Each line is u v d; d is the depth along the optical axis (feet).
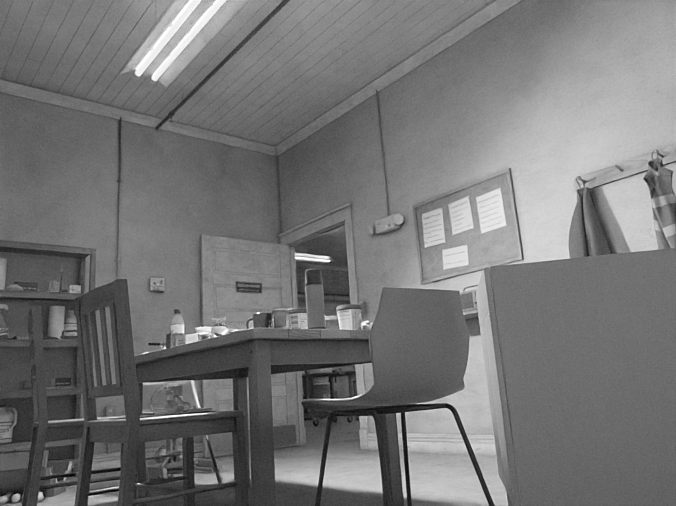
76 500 6.826
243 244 19.186
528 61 13.302
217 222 19.273
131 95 17.117
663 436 5.818
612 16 11.824
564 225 12.218
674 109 10.715
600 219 11.620
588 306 6.217
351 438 20.365
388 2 13.782
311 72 16.555
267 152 21.197
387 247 16.395
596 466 5.871
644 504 5.720
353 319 8.191
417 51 15.880
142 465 8.405
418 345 6.004
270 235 20.494
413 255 15.572
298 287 40.091
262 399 6.992
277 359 7.378
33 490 7.703
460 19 14.620
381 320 5.868
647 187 10.962
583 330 6.174
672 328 6.018
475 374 13.634
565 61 12.563
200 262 18.554
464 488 9.248
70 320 15.247
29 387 14.350
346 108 18.392
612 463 5.850
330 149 18.951
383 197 16.723
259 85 17.079
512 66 13.636
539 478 5.944
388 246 16.367
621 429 5.902
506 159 13.521
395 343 5.885
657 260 6.189
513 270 6.446
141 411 10.059
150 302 17.235
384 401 5.966
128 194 17.565
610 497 5.788
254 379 7.048
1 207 15.300
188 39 11.737
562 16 12.724
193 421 6.692
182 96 17.215
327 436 6.555
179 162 18.893
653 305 6.100
